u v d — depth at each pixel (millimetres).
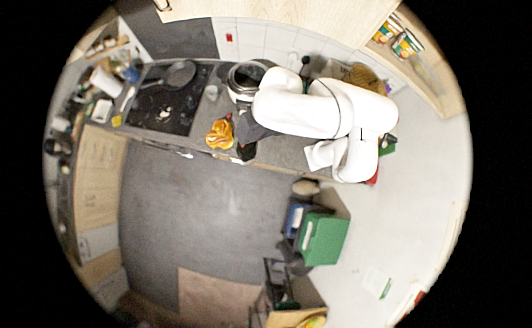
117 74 651
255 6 202
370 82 392
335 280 744
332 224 819
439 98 257
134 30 424
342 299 571
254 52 682
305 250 880
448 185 225
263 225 1548
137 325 940
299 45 565
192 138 711
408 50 189
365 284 481
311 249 794
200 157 1601
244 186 1590
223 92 750
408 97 476
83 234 681
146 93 723
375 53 235
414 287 195
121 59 658
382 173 677
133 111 704
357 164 273
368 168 257
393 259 397
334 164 480
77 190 691
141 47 589
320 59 617
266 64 769
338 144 477
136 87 732
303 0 165
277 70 210
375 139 259
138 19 356
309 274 1117
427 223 290
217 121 684
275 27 486
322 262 783
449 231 162
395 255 397
